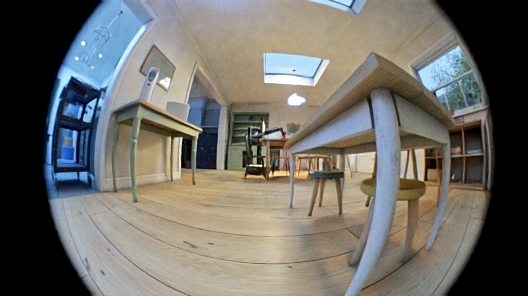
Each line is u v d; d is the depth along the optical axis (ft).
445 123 0.428
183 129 4.228
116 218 0.999
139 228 1.134
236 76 10.151
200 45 5.858
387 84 0.406
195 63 6.426
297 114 16.085
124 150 2.597
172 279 0.594
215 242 1.447
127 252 0.567
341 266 0.925
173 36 3.566
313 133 1.560
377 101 0.481
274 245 1.505
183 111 4.461
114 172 1.965
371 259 0.408
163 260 0.789
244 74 9.926
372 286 0.489
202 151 14.290
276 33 5.543
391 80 0.365
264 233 1.834
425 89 0.320
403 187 0.670
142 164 3.523
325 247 1.354
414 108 0.446
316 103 15.327
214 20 4.139
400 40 2.966
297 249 1.389
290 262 1.138
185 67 5.536
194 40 5.248
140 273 0.435
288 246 1.472
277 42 6.308
